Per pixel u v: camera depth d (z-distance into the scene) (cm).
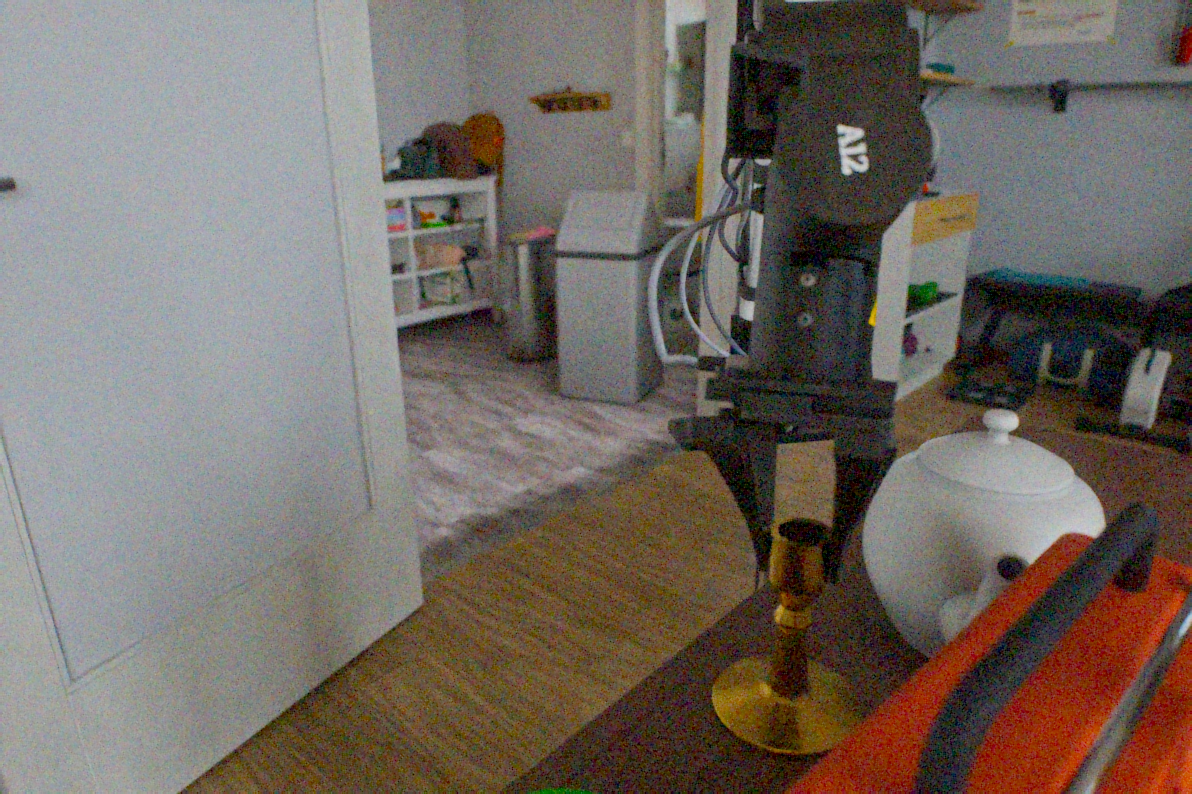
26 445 105.0
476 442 288.4
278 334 140.9
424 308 440.3
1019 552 41.2
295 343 144.6
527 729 148.0
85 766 116.3
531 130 440.8
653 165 394.6
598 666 165.5
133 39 110.0
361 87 147.6
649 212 311.2
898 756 22.3
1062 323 360.4
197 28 118.4
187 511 129.0
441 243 448.1
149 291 118.0
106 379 113.8
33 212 101.7
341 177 146.8
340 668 165.8
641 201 308.1
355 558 164.2
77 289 108.3
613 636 175.5
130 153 112.2
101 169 108.8
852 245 32.0
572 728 148.0
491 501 241.6
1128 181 328.8
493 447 283.5
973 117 364.2
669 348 409.3
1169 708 23.9
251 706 144.2
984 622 28.4
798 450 276.0
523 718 150.9
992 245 372.9
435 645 173.2
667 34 590.0
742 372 35.3
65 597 112.4
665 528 223.4
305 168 140.9
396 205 414.3
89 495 113.8
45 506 108.3
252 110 129.3
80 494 112.6
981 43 353.8
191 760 133.6
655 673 46.7
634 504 238.2
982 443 45.6
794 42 35.5
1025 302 345.3
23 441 104.5
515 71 437.8
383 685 160.5
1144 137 320.8
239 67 125.9
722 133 261.7
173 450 125.3
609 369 320.4
